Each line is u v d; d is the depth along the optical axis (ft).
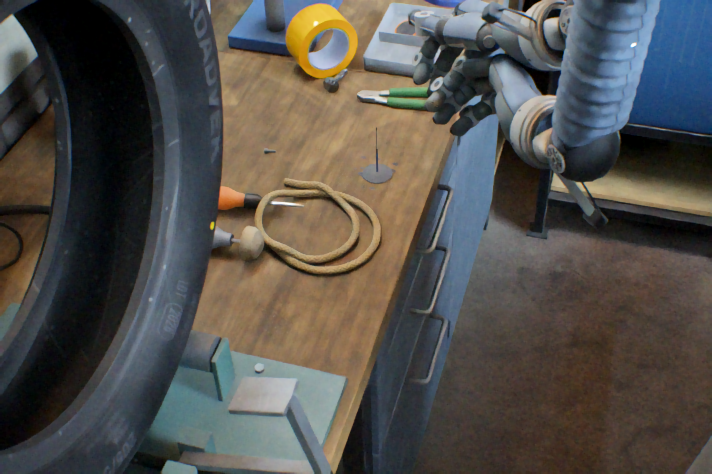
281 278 4.392
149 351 3.406
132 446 3.281
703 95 7.414
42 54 3.277
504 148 9.798
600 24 3.005
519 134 3.778
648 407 7.383
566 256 8.621
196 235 3.558
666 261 8.539
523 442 7.181
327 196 4.787
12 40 4.990
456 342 7.917
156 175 3.427
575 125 3.397
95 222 3.842
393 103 5.322
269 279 4.389
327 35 5.930
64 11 3.510
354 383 3.936
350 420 3.878
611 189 8.491
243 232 4.395
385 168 4.937
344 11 6.138
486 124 7.217
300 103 5.405
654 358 7.734
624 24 2.986
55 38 3.535
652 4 2.958
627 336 7.912
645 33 3.058
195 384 3.914
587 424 7.283
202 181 3.528
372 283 4.352
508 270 8.512
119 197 3.828
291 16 5.919
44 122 5.340
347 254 4.496
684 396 7.450
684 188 8.473
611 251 8.652
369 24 6.012
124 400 3.274
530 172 9.504
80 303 3.777
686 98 7.474
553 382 7.585
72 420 3.060
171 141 3.400
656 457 7.052
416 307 5.457
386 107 5.353
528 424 7.299
